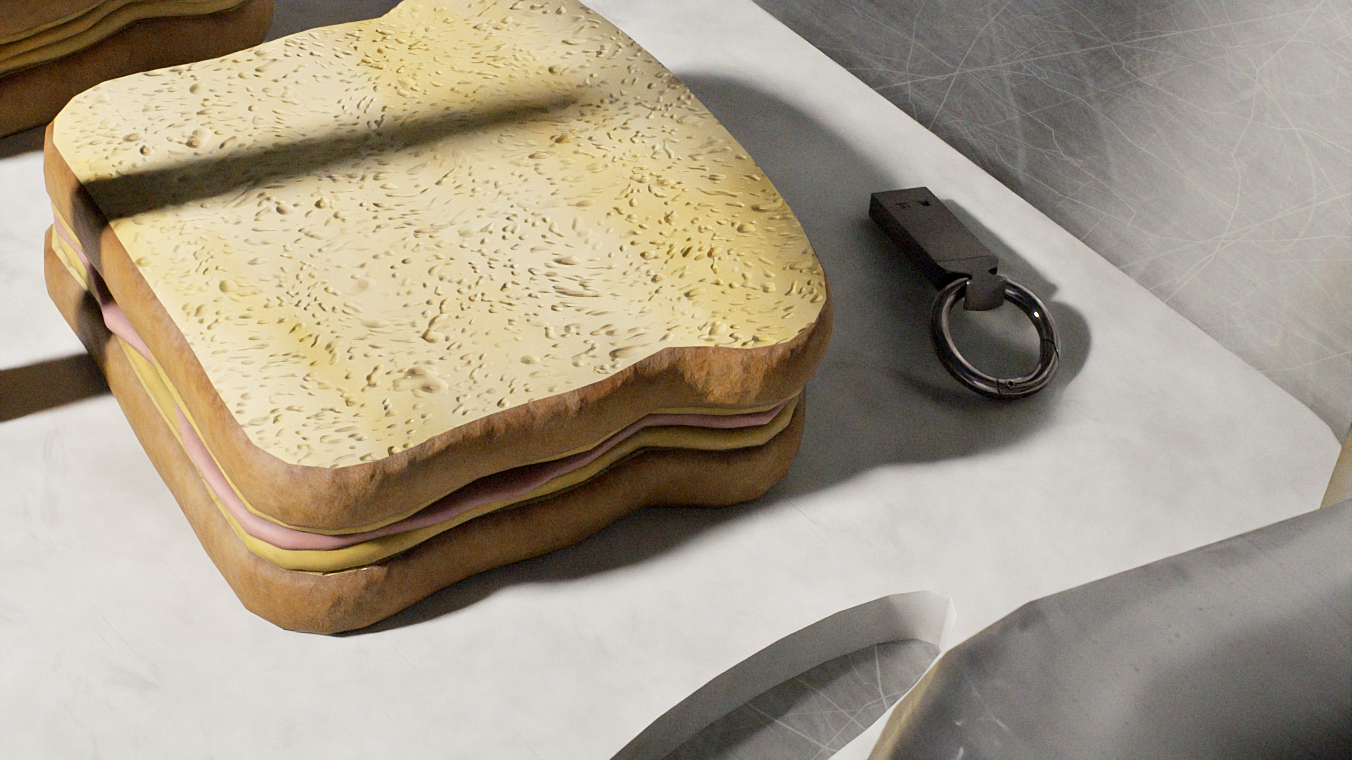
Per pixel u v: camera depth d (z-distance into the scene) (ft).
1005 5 1.754
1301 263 1.566
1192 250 1.564
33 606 1.186
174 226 1.235
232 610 1.199
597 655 1.204
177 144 1.285
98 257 1.244
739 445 1.263
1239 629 0.343
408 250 1.241
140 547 1.223
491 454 1.168
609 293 1.234
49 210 1.409
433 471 1.149
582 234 1.267
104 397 1.300
